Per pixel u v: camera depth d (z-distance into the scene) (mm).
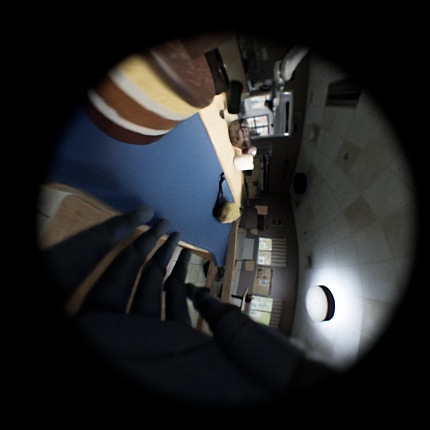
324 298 985
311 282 2000
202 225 166
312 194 2474
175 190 103
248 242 4494
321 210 2012
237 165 385
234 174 408
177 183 104
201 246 163
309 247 2596
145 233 51
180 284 60
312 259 2273
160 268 55
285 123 3353
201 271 1333
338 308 751
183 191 116
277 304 2729
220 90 103
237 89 186
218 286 1976
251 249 4268
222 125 243
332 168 1322
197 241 152
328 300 890
